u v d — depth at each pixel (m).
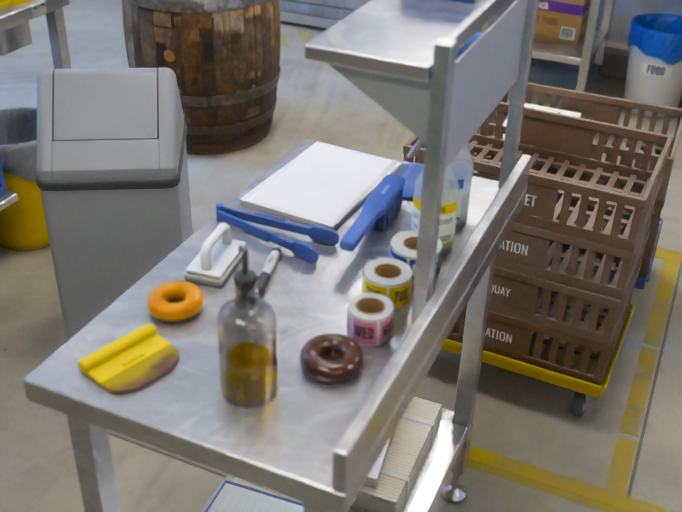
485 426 2.414
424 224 1.283
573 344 2.291
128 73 2.271
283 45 4.985
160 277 1.473
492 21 4.202
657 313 2.878
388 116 4.179
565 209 2.119
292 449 1.145
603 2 4.540
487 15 1.290
